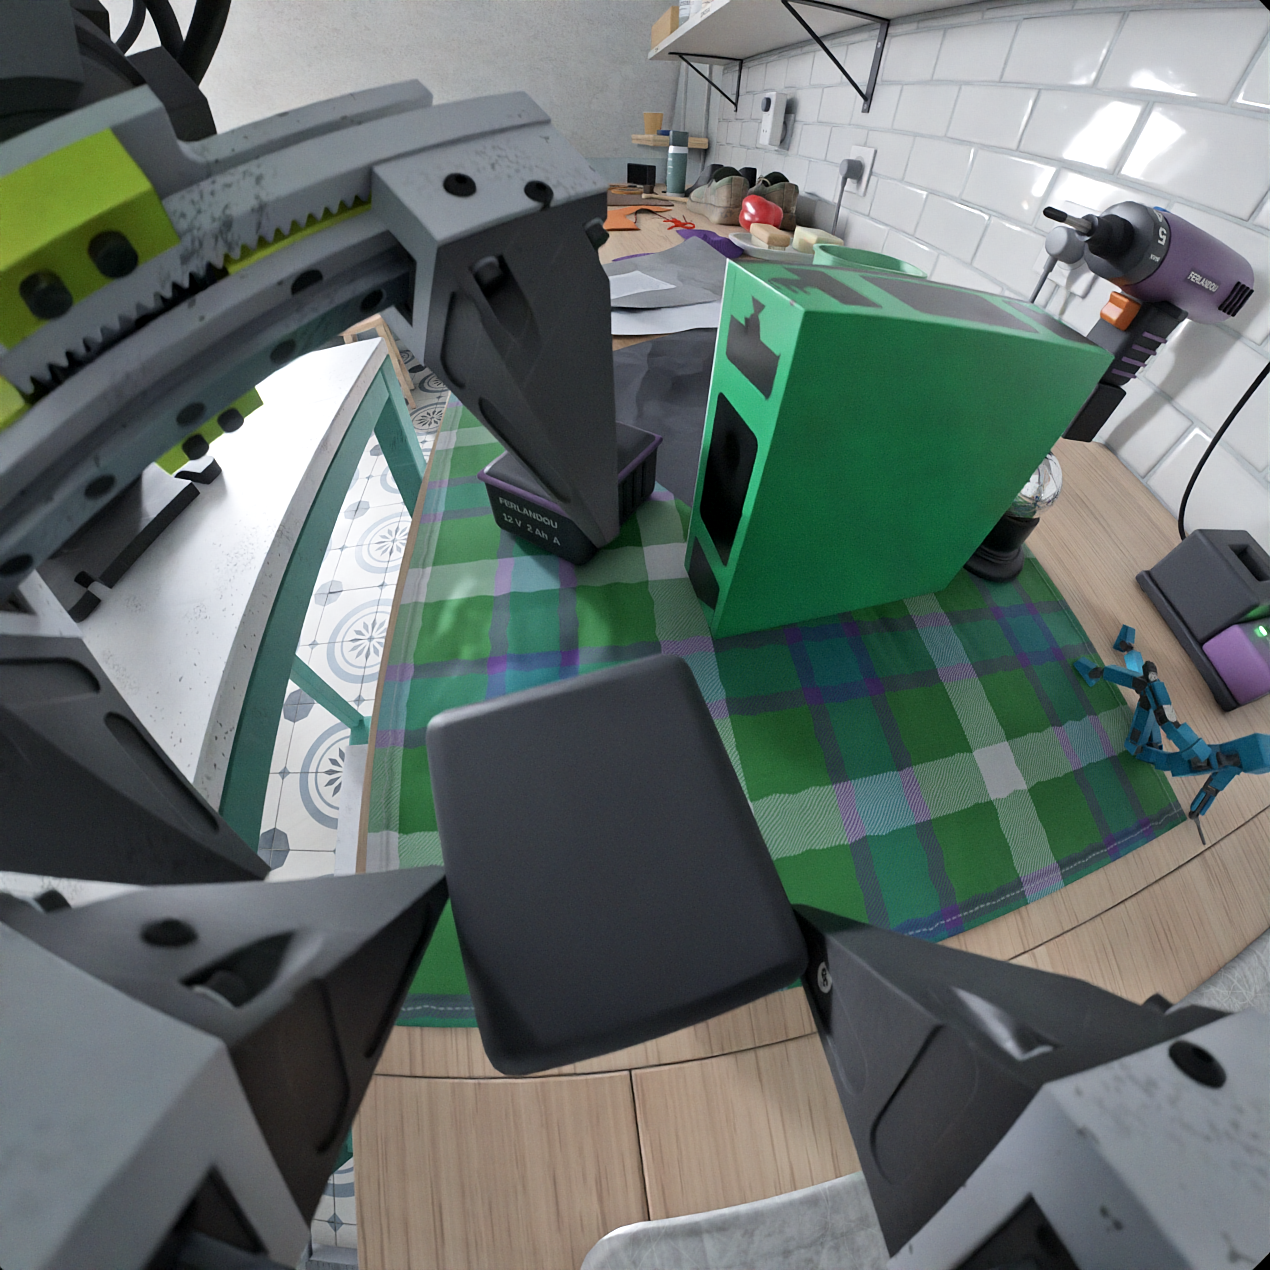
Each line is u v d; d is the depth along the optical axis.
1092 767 0.163
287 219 0.051
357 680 1.179
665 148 1.241
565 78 1.293
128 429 0.050
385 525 1.516
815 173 0.710
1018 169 0.330
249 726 0.164
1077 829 0.148
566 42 1.147
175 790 0.062
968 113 0.355
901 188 0.514
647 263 0.529
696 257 0.546
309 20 0.870
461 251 0.063
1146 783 0.156
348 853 0.649
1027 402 0.117
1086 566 0.237
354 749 0.749
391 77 1.156
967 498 0.155
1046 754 0.168
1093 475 0.303
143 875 0.051
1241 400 0.178
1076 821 0.150
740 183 0.686
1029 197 0.332
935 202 0.464
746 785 0.165
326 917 0.051
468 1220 0.083
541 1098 0.107
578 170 0.070
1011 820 0.153
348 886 0.063
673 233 0.682
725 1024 0.120
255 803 0.158
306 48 0.957
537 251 0.070
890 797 0.161
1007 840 0.148
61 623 0.057
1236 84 0.125
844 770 0.168
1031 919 0.131
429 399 2.013
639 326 0.386
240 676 0.161
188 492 0.209
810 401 0.107
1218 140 0.153
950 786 0.162
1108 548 0.249
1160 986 0.108
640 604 0.211
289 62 0.984
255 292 0.054
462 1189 0.089
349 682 1.174
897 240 0.563
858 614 0.210
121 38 0.095
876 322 0.090
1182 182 0.190
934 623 0.207
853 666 0.194
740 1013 0.122
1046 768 0.164
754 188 0.777
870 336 0.093
